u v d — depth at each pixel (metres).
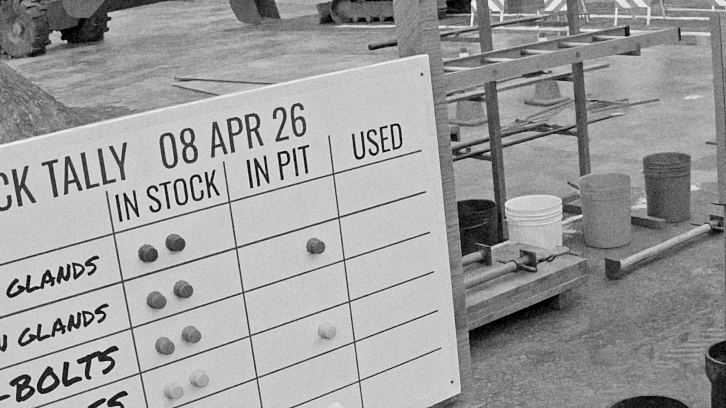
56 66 21.256
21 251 1.401
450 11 22.559
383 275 1.777
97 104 14.355
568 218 6.456
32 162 1.393
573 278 5.009
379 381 1.805
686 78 11.063
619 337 4.577
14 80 11.828
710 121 8.781
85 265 1.461
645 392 4.012
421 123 1.779
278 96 1.609
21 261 1.403
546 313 4.973
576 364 4.362
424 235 1.817
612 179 5.962
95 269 1.470
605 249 5.791
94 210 1.458
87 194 1.448
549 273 4.908
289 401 1.700
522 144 8.679
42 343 1.436
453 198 1.861
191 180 1.542
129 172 1.481
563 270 4.956
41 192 1.407
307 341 1.704
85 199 1.447
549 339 4.663
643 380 4.121
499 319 4.974
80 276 1.458
